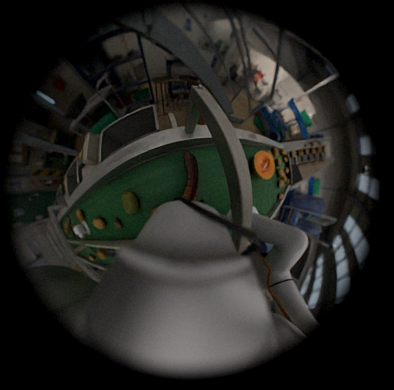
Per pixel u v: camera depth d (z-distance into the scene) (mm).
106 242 154
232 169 67
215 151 235
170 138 158
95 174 114
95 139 86
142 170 198
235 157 59
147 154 169
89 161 83
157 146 155
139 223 209
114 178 176
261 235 115
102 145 111
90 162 89
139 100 555
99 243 132
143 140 145
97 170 115
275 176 360
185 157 186
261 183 306
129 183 192
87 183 103
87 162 78
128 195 160
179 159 216
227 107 685
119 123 119
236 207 77
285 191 420
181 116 916
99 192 159
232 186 76
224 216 234
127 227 199
